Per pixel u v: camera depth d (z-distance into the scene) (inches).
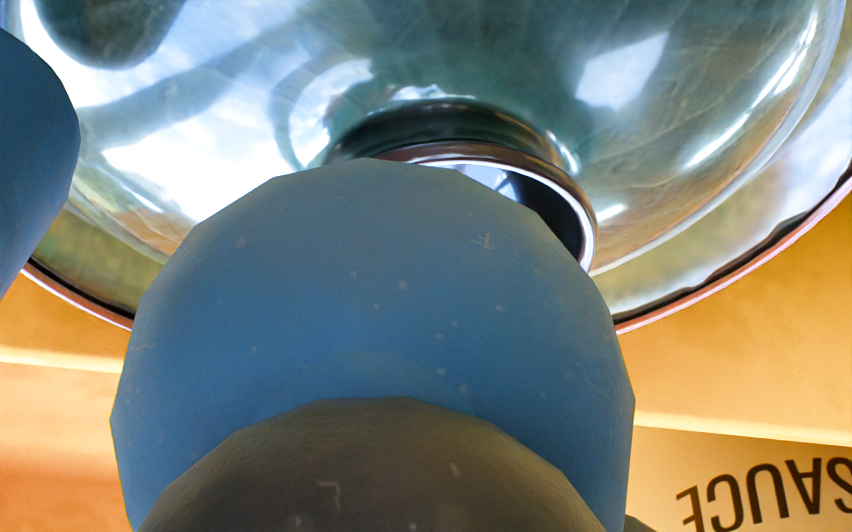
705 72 9.25
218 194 9.47
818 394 12.45
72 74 9.19
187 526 3.98
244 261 4.49
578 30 8.89
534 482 4.05
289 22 8.77
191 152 9.29
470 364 4.35
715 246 10.70
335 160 9.00
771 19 9.25
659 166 9.58
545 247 4.61
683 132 9.46
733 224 10.63
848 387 12.54
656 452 13.63
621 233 9.96
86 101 9.26
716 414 12.19
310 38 8.81
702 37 9.12
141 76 9.06
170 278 4.61
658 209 9.88
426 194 4.57
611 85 9.11
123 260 10.54
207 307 4.46
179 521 4.00
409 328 4.36
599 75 9.06
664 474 13.51
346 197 4.55
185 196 9.53
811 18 9.42
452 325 4.37
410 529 3.85
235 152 9.24
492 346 4.38
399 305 4.37
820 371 12.55
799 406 12.37
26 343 11.31
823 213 10.42
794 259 12.97
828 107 10.16
